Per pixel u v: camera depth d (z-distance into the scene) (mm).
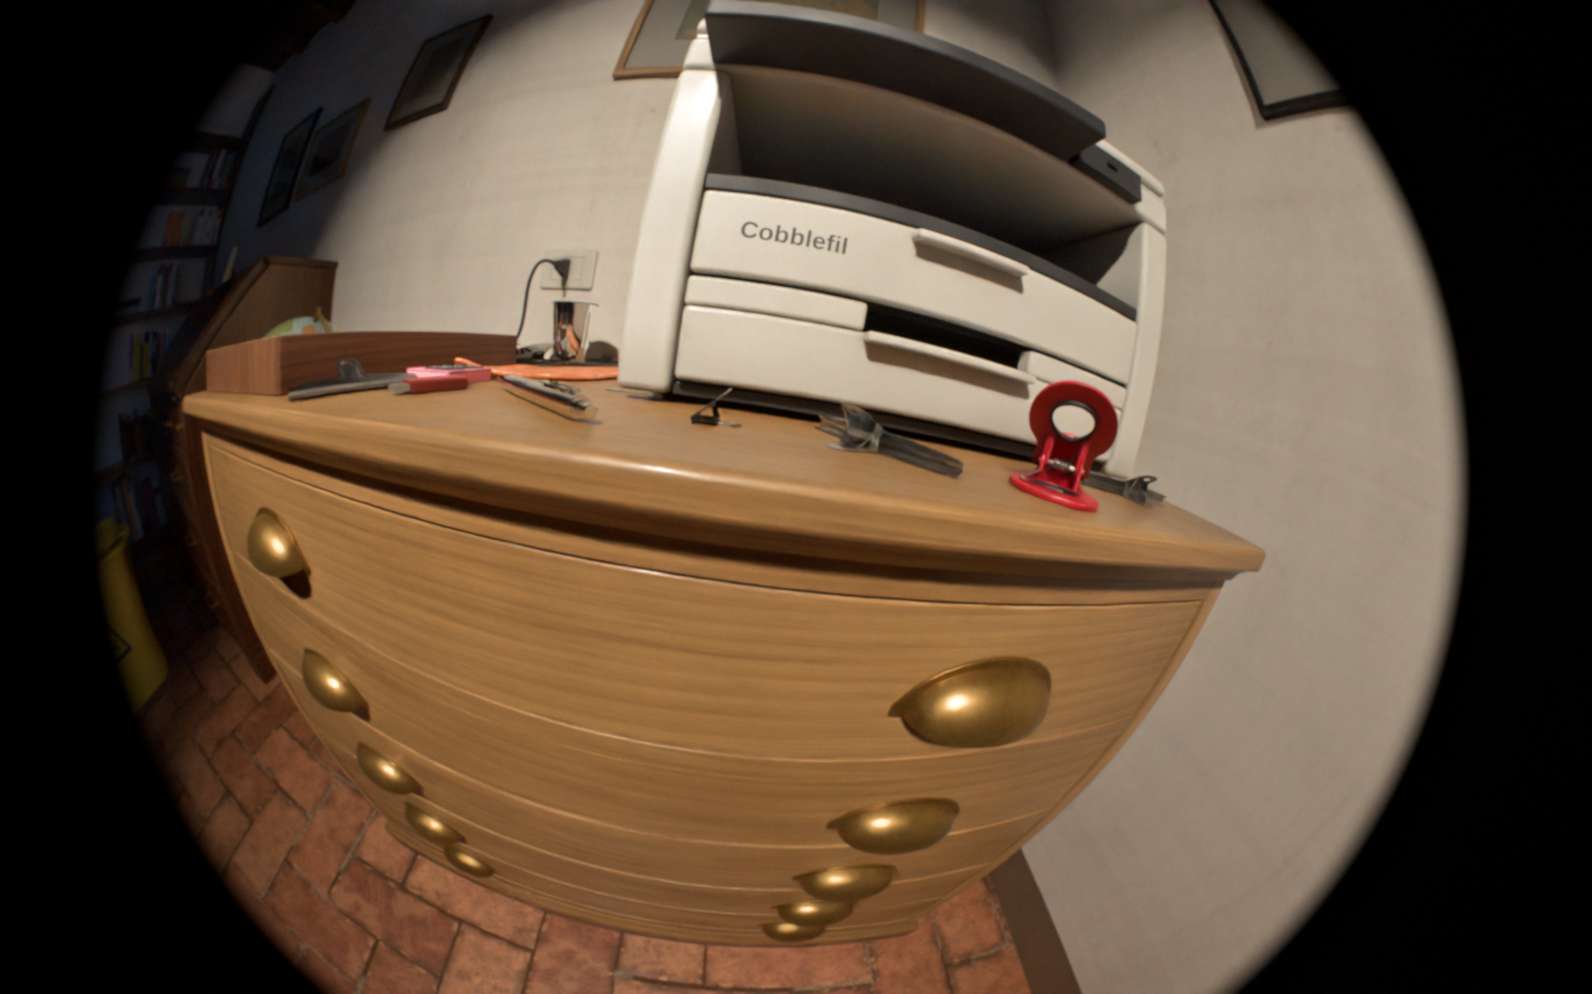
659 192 191
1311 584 150
